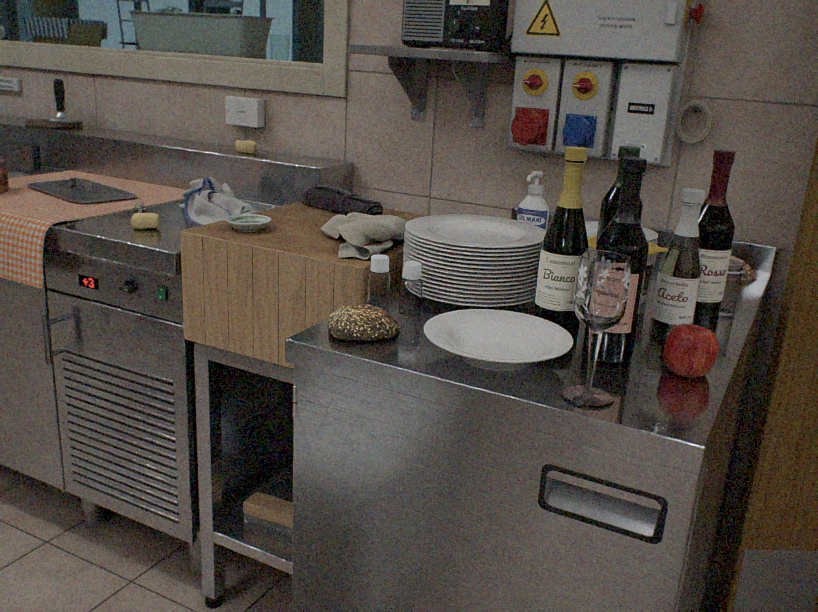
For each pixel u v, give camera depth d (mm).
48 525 2201
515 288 1366
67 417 1999
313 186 1923
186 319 1686
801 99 1660
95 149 2431
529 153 1965
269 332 1586
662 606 1055
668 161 1804
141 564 2063
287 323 1558
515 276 1377
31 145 2471
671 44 1656
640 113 1747
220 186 2051
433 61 2022
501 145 1994
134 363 1829
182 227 1869
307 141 2262
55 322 1892
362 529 1269
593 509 1078
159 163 2323
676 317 1247
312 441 1271
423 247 1381
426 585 1237
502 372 1137
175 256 1657
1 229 1866
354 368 1169
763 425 1718
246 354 1630
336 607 1342
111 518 2248
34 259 1820
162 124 2500
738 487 1934
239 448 1989
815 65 1633
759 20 1660
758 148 1722
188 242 1626
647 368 1182
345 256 1487
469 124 2014
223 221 1729
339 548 1304
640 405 1055
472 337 1232
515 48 1812
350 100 2163
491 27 1754
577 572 1103
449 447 1150
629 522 1056
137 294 1768
